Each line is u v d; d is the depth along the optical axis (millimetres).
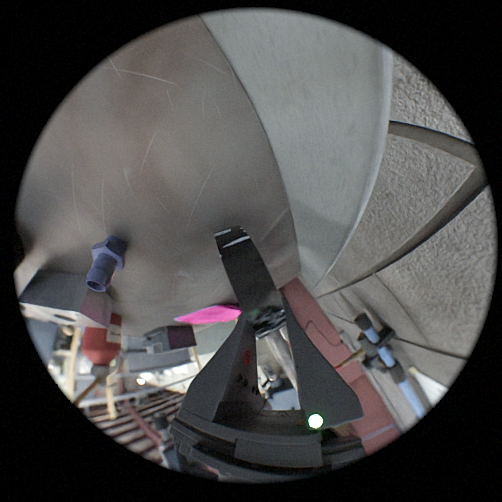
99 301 54
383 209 71
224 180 77
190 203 77
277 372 1948
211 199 84
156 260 94
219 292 206
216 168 68
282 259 224
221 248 58
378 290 128
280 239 169
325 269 144
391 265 87
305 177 66
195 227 94
